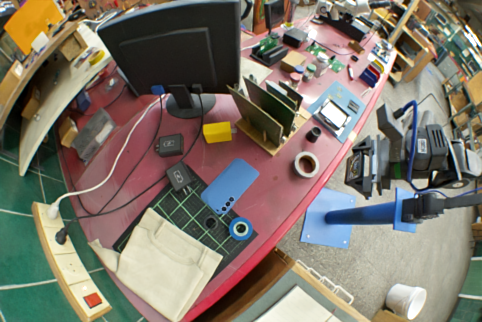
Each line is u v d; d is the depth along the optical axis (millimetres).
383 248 1114
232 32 257
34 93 248
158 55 295
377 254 1103
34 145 234
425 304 836
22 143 237
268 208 437
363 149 307
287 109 313
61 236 247
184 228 416
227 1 192
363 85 572
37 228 207
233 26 243
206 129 428
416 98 1658
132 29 225
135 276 364
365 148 301
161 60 311
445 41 1481
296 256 1126
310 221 1182
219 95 529
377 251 1110
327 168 467
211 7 202
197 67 338
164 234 408
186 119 504
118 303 306
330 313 295
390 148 221
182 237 408
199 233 414
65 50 185
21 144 236
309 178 456
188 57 308
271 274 400
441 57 2029
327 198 1228
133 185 447
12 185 165
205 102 506
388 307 928
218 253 401
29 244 156
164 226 414
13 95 104
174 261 388
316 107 521
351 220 854
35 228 202
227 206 424
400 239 1125
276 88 385
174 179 419
